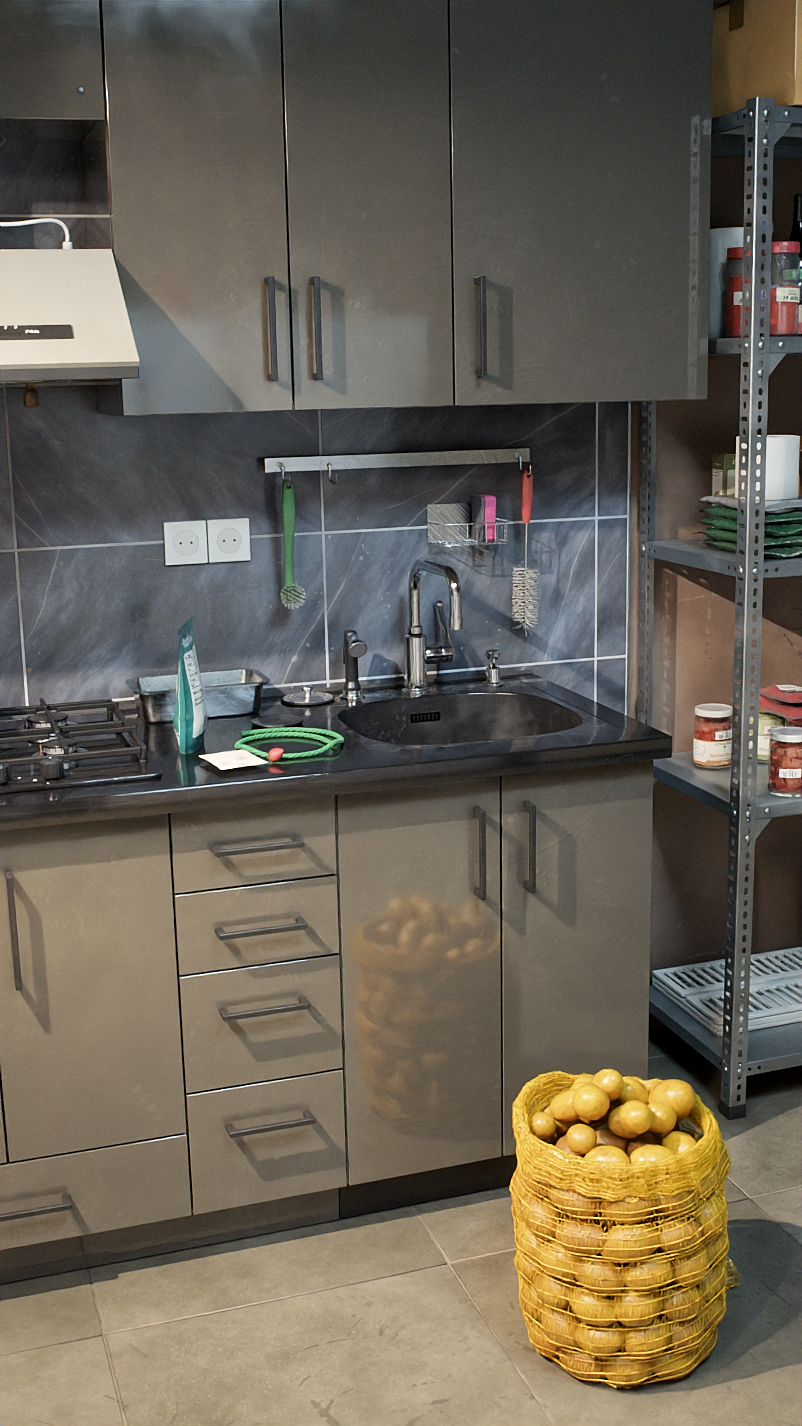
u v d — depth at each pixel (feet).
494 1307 8.190
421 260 8.743
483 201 8.790
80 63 7.943
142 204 8.189
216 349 8.472
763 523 9.356
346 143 8.472
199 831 8.090
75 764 8.304
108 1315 8.180
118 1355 7.836
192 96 8.158
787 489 9.688
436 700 10.014
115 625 9.687
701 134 9.137
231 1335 7.991
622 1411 7.327
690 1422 7.233
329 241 8.552
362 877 8.446
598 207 9.021
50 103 7.936
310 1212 9.006
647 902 9.073
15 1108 8.068
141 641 9.760
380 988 8.618
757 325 9.075
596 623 10.775
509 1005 8.910
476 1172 9.320
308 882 8.348
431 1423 7.276
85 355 7.582
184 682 8.487
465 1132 8.989
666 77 8.994
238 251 8.403
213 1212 8.802
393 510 10.126
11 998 7.942
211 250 8.355
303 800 8.243
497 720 10.095
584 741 8.685
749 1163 9.621
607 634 10.818
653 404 10.533
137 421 9.476
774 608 11.254
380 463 9.916
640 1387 7.501
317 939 8.434
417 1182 9.200
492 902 8.738
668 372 9.380
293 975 8.431
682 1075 10.853
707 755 10.641
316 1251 8.760
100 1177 8.303
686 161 9.141
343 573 10.103
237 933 8.155
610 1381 7.433
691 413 10.719
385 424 9.990
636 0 8.840
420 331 8.826
